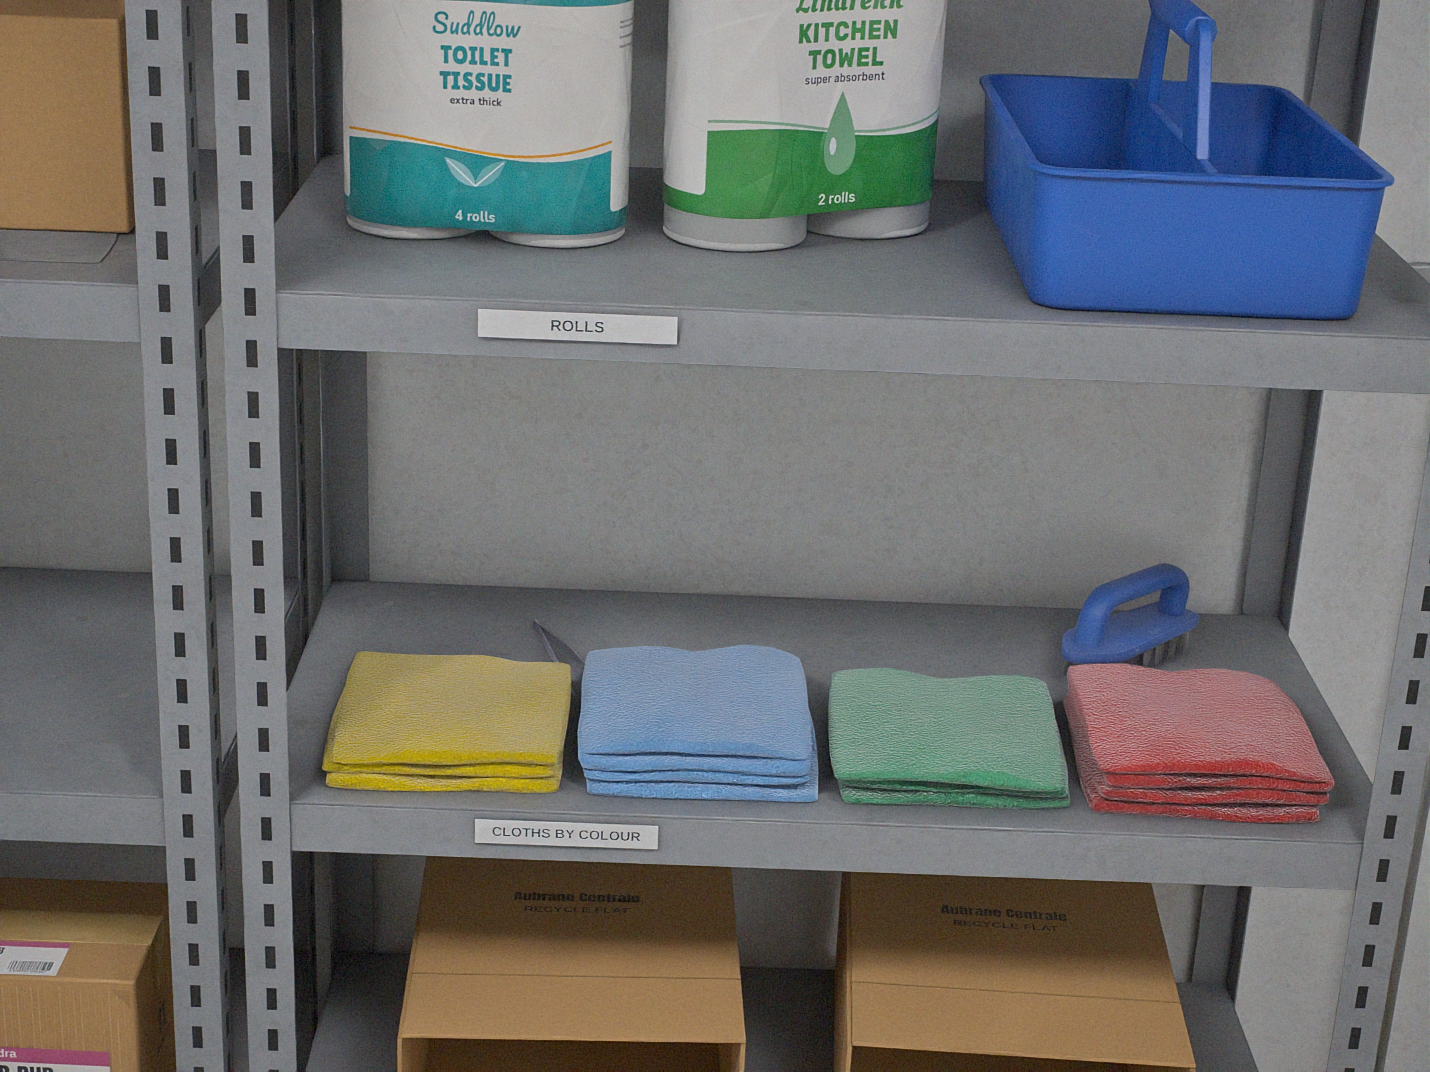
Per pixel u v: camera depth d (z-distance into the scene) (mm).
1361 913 1822
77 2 1768
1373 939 1830
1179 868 1810
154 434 1679
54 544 2214
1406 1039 2413
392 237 1787
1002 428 2170
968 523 2205
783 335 1654
